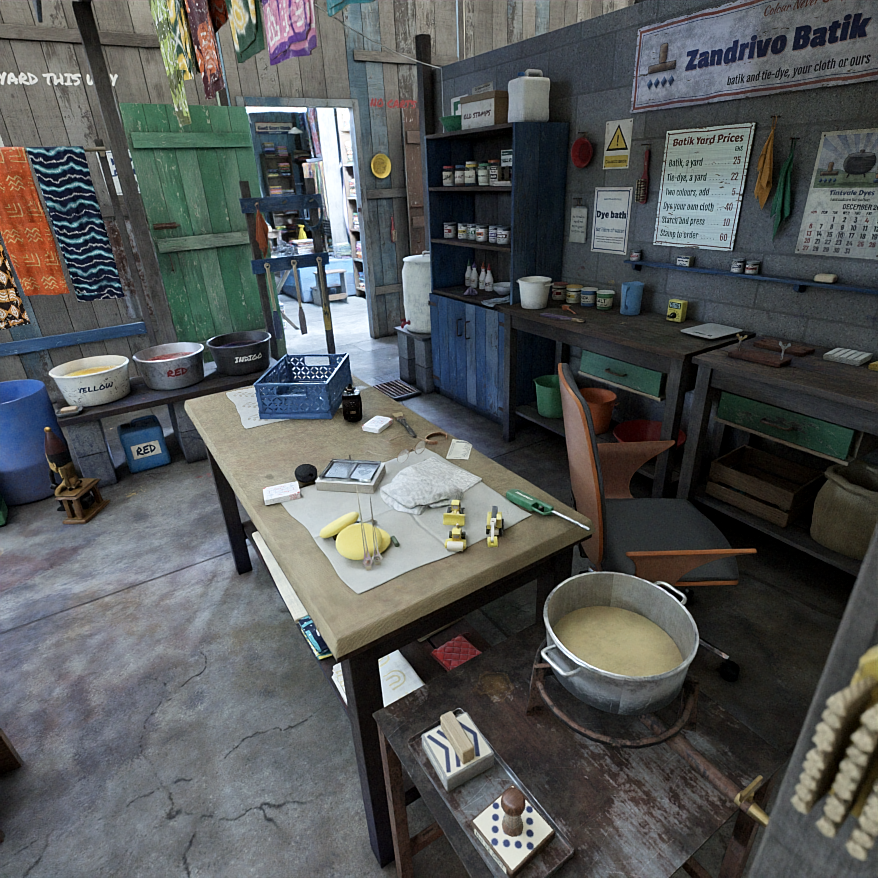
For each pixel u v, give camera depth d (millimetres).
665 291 2780
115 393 3073
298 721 1733
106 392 3030
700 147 2433
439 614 1157
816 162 2087
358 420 1842
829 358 2066
